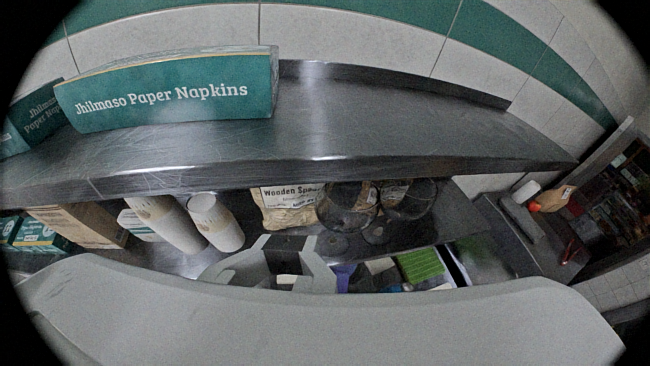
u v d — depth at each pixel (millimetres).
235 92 127
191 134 125
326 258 379
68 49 107
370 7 203
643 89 381
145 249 314
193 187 117
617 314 671
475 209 546
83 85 79
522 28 229
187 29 173
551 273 533
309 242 88
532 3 177
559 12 180
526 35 242
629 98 443
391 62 287
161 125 130
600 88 378
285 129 144
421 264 984
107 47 141
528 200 848
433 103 270
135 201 190
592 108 472
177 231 265
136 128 124
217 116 140
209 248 350
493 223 769
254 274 80
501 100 377
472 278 875
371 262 946
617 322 589
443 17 221
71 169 82
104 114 105
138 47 164
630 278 718
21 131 66
